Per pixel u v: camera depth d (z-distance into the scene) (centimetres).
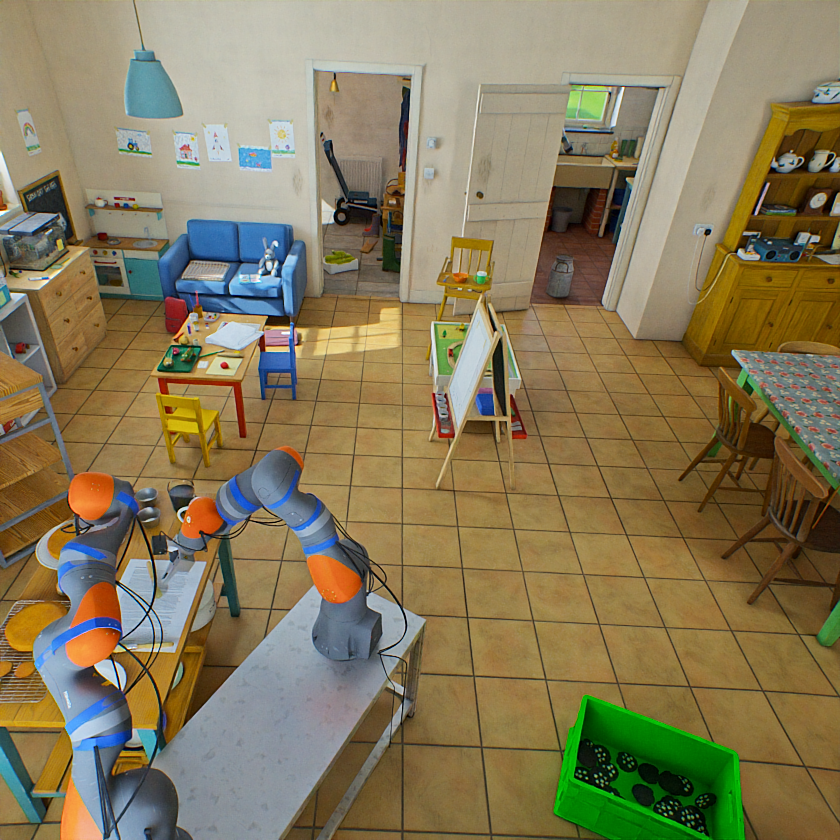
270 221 609.8
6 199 496.8
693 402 514.3
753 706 294.5
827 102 467.7
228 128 562.1
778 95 485.3
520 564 359.5
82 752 145.9
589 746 270.4
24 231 454.4
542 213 590.2
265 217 607.6
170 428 403.6
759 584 338.7
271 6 509.6
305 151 572.1
